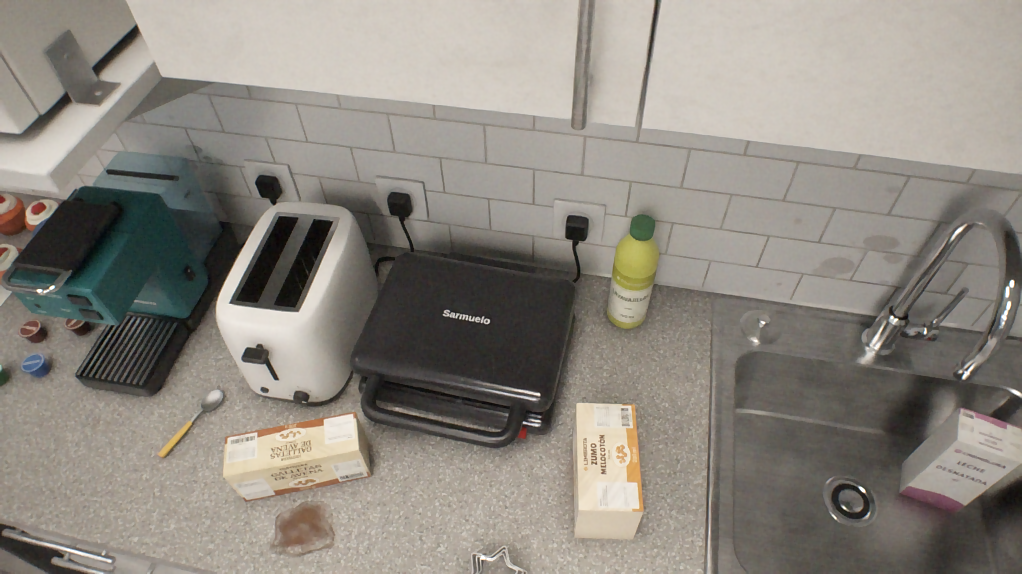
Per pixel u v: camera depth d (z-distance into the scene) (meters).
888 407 1.125
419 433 1.004
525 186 1.066
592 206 1.059
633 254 0.986
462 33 0.526
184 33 0.580
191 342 1.115
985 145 0.506
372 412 0.921
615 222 1.087
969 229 0.851
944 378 1.047
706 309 1.140
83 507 0.937
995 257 0.980
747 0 0.461
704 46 0.494
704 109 0.535
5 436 1.009
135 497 0.946
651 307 1.145
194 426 1.016
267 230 1.010
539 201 1.086
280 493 0.941
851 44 0.469
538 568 0.878
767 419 1.195
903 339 1.091
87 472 0.971
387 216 1.189
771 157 0.928
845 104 0.505
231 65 0.597
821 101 0.508
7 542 1.168
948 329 1.105
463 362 0.940
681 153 0.955
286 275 0.953
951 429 0.981
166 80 0.769
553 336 0.966
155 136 1.150
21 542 1.200
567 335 0.988
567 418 1.016
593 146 0.978
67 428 1.016
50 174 0.600
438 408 0.989
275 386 1.000
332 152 1.094
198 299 1.122
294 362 0.940
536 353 0.948
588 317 1.134
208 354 1.099
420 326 0.981
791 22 0.466
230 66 0.598
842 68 0.484
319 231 1.045
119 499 0.944
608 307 1.112
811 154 0.911
